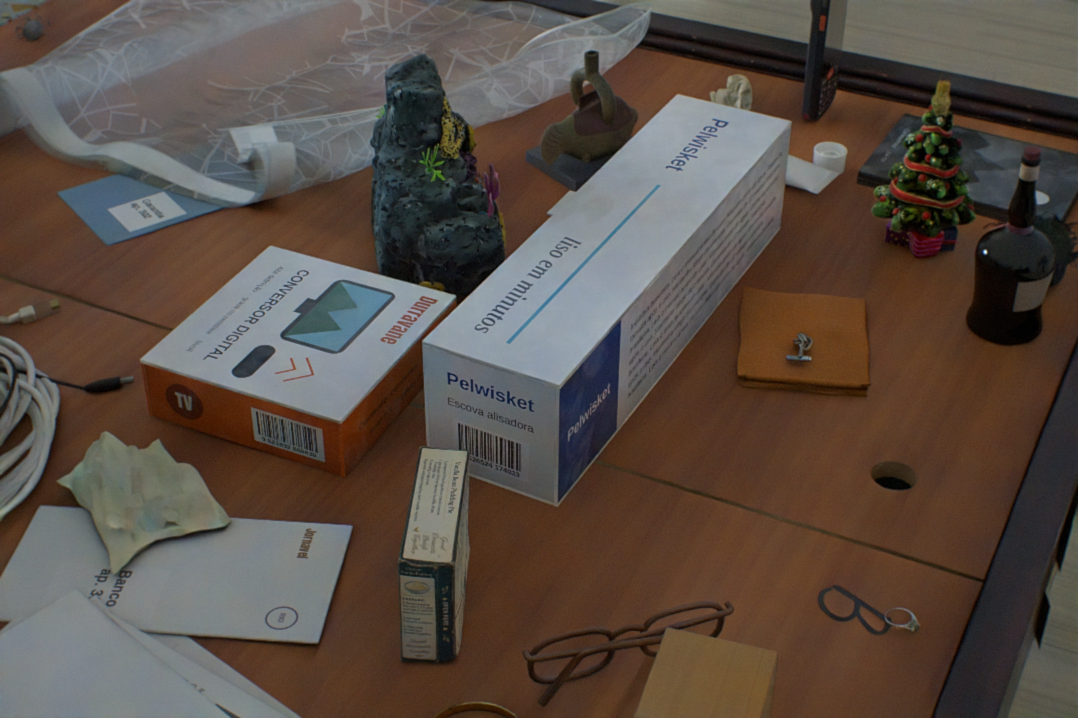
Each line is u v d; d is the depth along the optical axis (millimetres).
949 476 1190
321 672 1028
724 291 1373
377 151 1447
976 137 1587
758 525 1145
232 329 1241
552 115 1648
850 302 1355
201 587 1083
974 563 1115
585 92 1690
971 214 1417
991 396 1270
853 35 2560
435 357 1138
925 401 1264
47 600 1073
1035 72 2458
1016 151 1564
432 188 1324
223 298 1276
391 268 1370
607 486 1178
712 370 1294
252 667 1031
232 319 1252
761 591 1091
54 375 1281
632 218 1274
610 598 1084
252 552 1111
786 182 1520
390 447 1212
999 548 1100
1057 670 1462
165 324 1340
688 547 1125
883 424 1240
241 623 1055
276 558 1106
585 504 1161
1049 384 1283
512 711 1003
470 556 1116
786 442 1221
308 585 1084
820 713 1004
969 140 1582
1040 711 1422
